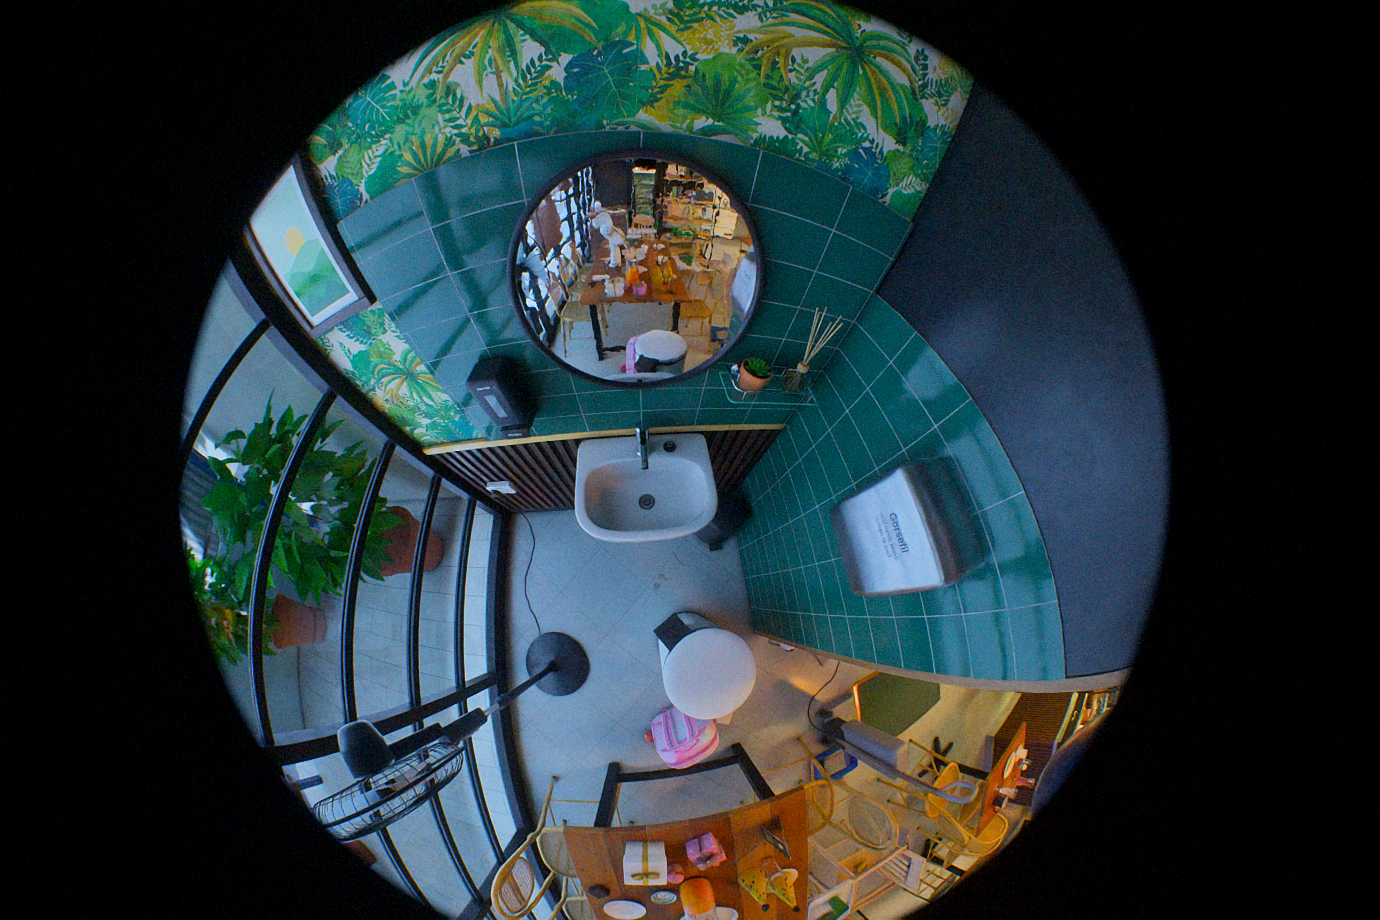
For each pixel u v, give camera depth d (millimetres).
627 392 716
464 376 528
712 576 1515
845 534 505
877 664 483
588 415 781
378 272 219
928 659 334
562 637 1227
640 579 1466
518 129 140
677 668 706
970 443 294
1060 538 124
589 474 834
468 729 378
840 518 523
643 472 956
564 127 160
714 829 372
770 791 581
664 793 829
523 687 753
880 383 500
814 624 799
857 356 558
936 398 357
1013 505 212
